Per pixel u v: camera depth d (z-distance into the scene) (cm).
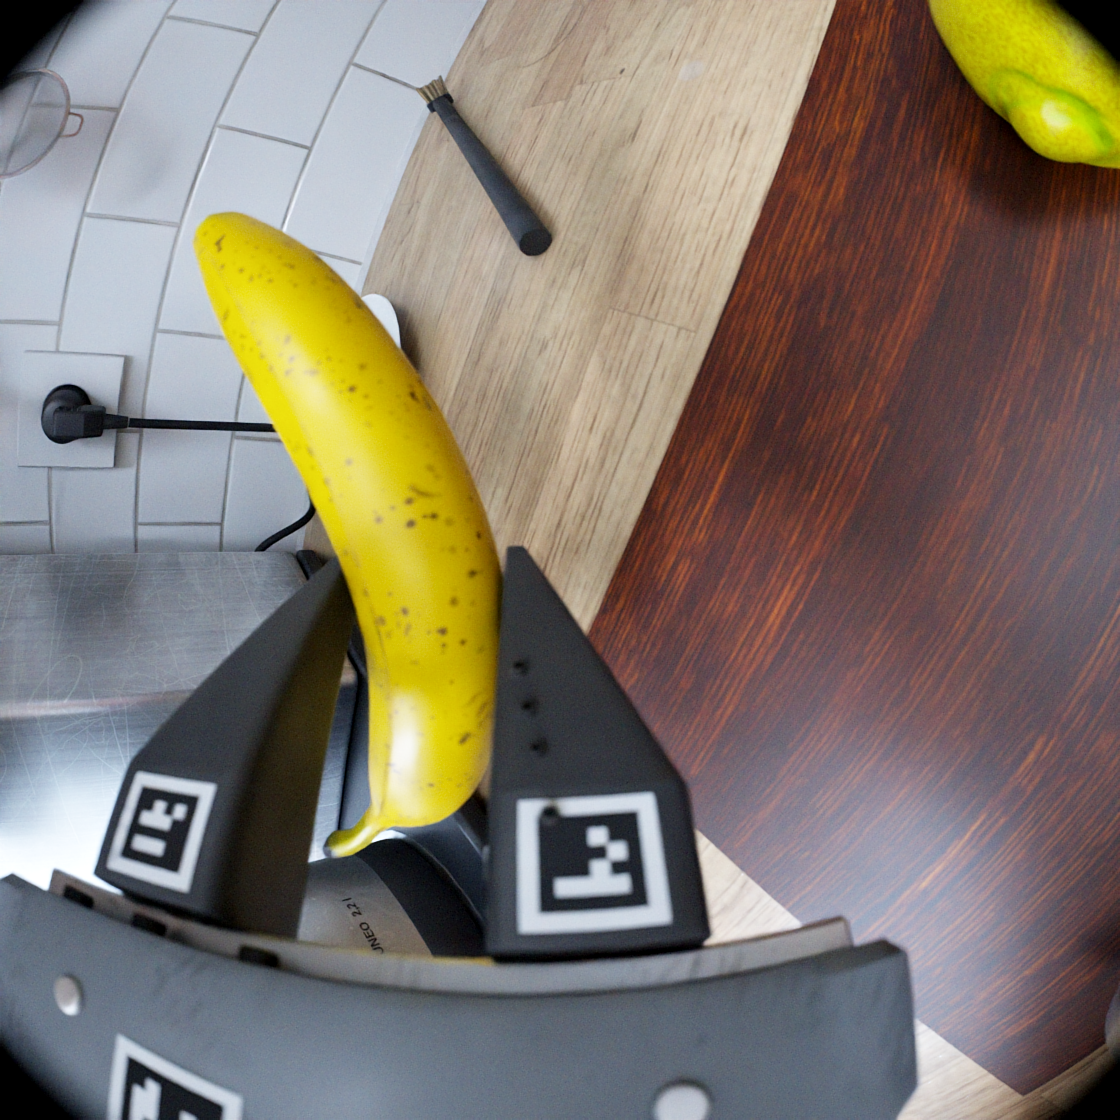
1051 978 7.1
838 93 11.1
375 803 12.5
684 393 16.5
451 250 26.5
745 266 14.4
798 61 11.8
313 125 26.2
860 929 11.7
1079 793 8.0
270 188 27.2
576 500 20.0
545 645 9.3
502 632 9.7
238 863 6.0
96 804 19.8
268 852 6.9
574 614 20.1
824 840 12.9
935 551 11.1
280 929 6.6
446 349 26.5
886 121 10.3
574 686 8.4
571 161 19.8
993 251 9.1
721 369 15.3
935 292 10.5
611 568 18.8
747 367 14.7
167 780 6.5
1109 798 7.3
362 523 9.8
